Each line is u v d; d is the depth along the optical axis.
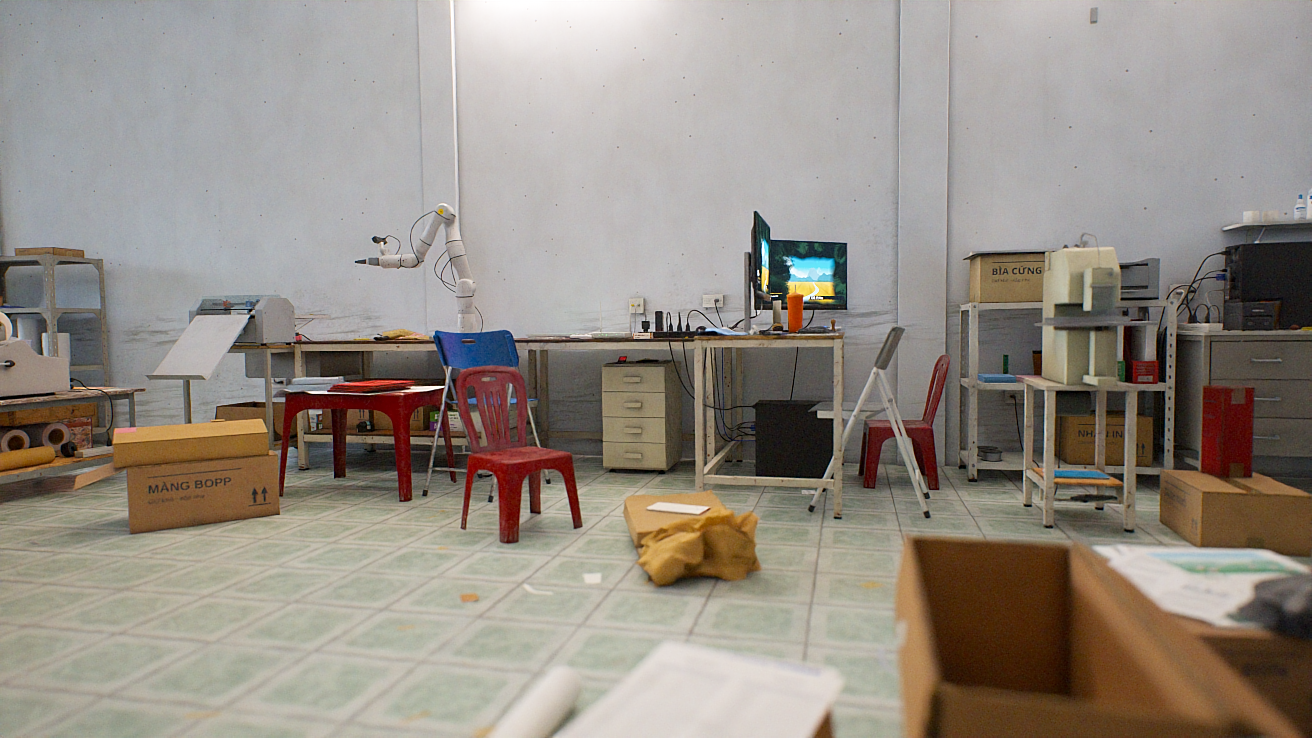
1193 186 4.107
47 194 5.853
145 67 5.591
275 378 5.441
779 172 4.597
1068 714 0.906
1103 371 2.942
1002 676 1.587
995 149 4.318
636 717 1.232
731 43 4.622
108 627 2.196
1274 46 3.993
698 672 1.388
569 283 4.939
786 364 4.647
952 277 4.405
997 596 1.581
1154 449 4.145
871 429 3.900
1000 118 4.303
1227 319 3.707
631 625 2.150
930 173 4.365
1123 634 1.213
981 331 4.385
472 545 2.956
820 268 4.389
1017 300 3.931
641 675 1.379
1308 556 2.718
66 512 3.599
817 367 4.606
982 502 3.569
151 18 5.556
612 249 4.860
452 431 4.514
